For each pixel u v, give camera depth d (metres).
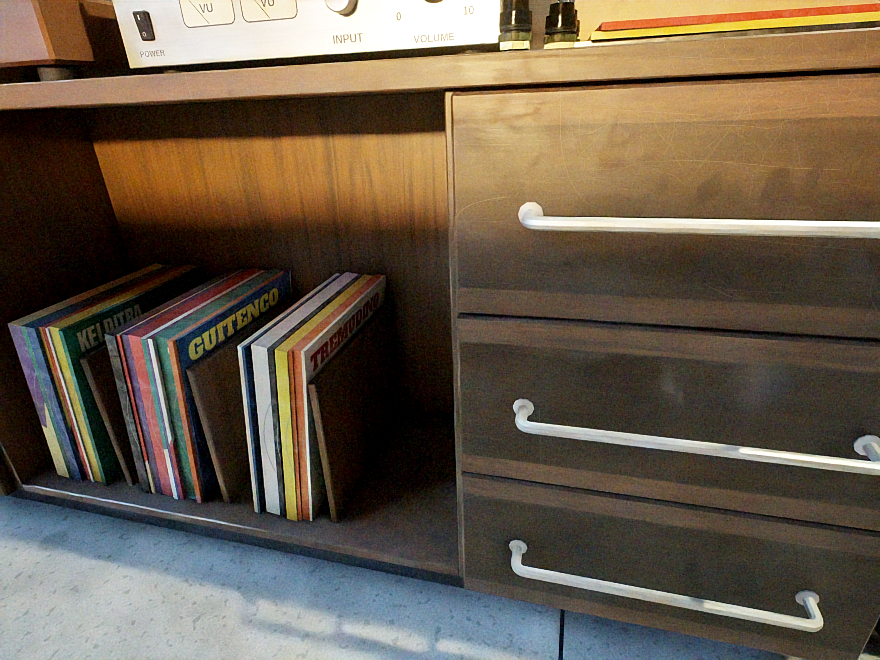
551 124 0.425
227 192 0.977
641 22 0.392
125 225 1.073
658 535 0.577
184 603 0.795
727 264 0.436
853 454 0.479
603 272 0.467
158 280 0.963
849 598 0.547
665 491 0.550
